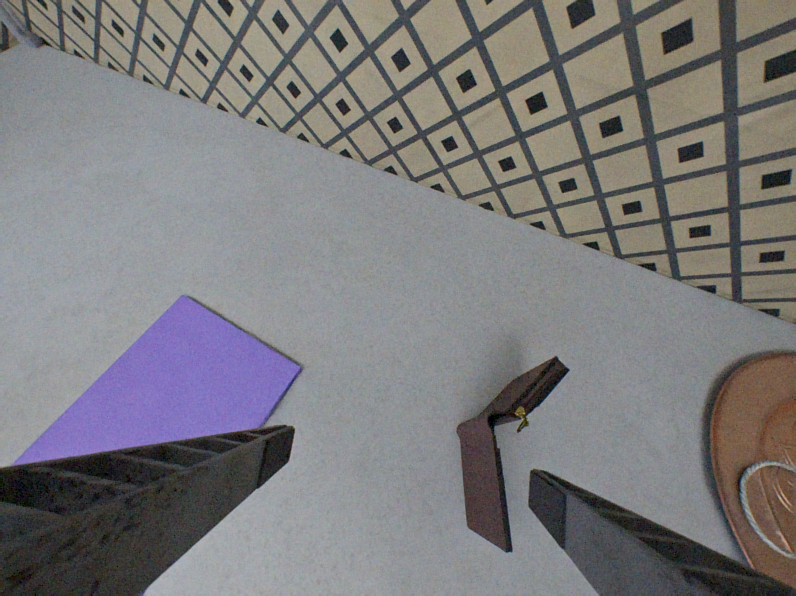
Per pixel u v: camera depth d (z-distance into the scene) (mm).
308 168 494
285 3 362
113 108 530
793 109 263
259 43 415
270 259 417
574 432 342
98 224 425
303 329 376
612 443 339
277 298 392
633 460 333
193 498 64
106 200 444
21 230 414
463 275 423
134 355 341
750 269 385
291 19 373
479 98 357
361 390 349
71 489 51
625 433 345
